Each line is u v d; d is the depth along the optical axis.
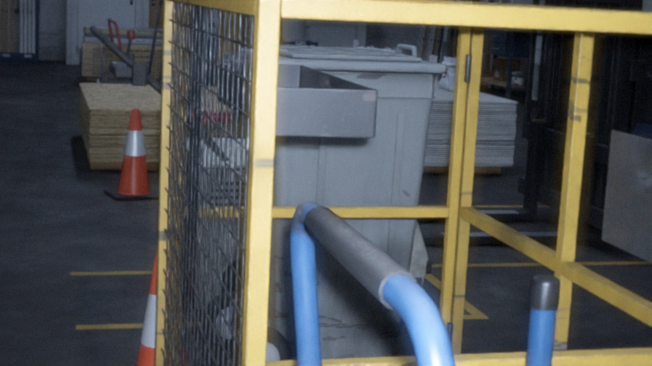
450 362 0.794
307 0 1.509
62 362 3.581
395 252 3.466
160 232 2.705
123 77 4.050
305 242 1.202
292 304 3.403
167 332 2.658
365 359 1.643
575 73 2.275
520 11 1.587
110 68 4.245
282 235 3.347
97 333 3.892
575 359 1.708
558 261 2.344
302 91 1.601
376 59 3.351
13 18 16.228
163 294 2.733
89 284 4.513
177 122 2.478
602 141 5.595
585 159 5.618
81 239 5.285
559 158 6.211
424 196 6.878
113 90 8.251
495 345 3.983
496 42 13.508
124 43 13.517
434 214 2.877
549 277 1.442
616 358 1.725
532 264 5.236
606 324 4.315
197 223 2.169
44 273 4.646
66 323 3.987
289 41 13.029
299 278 1.214
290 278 3.382
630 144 2.119
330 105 1.615
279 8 1.502
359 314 3.478
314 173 3.329
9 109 10.268
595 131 5.669
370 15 1.534
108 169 7.272
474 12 1.570
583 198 5.654
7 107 10.416
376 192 3.402
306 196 3.338
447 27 16.691
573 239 2.328
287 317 3.408
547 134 6.109
